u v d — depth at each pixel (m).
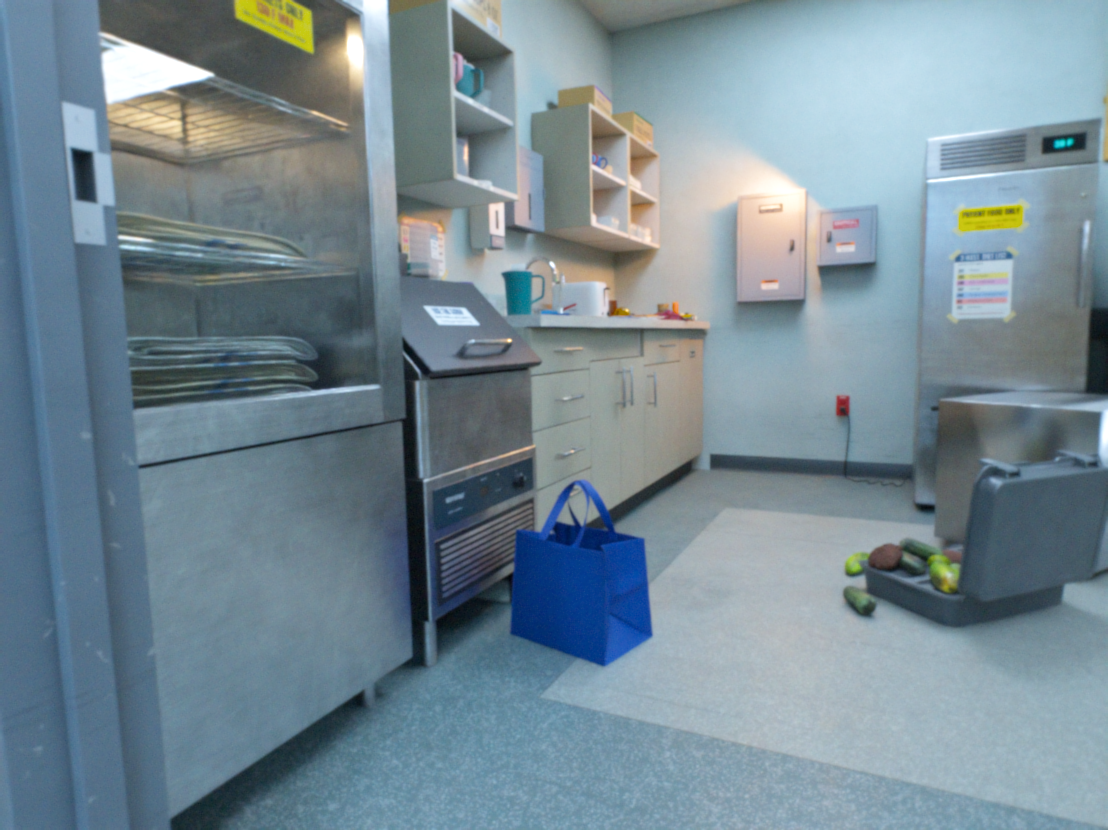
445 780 1.331
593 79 4.092
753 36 3.960
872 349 3.866
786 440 4.119
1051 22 3.370
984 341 3.024
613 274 4.463
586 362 2.668
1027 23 3.411
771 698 1.605
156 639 1.056
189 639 1.106
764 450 4.181
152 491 1.044
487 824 1.208
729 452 4.274
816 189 3.902
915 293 3.746
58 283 0.646
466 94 2.507
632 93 4.296
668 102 4.207
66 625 0.661
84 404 0.670
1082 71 3.339
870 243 3.724
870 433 3.916
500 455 2.010
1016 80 3.454
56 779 0.671
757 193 4.041
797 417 4.078
